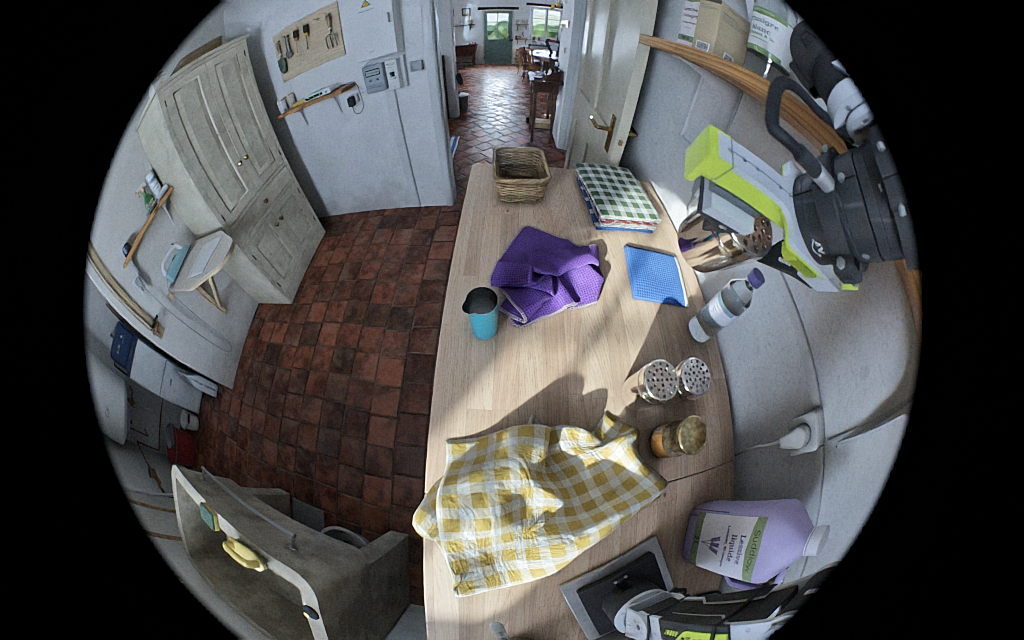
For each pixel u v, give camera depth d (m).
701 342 0.476
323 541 0.502
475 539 0.264
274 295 1.459
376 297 1.591
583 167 0.683
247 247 1.062
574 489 0.343
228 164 0.730
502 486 0.301
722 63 0.145
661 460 0.366
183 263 0.672
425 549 0.297
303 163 1.490
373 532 0.922
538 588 0.261
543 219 0.637
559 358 0.464
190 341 0.830
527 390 0.437
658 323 0.499
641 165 0.850
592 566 0.278
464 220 0.633
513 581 0.240
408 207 2.019
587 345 0.476
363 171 1.668
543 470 0.349
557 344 0.477
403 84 1.083
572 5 1.111
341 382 1.314
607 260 0.576
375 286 1.633
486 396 0.431
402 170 1.702
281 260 1.410
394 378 1.343
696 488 0.329
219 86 0.356
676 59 0.425
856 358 0.109
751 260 0.151
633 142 0.879
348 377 1.332
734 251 0.156
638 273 0.546
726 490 0.313
